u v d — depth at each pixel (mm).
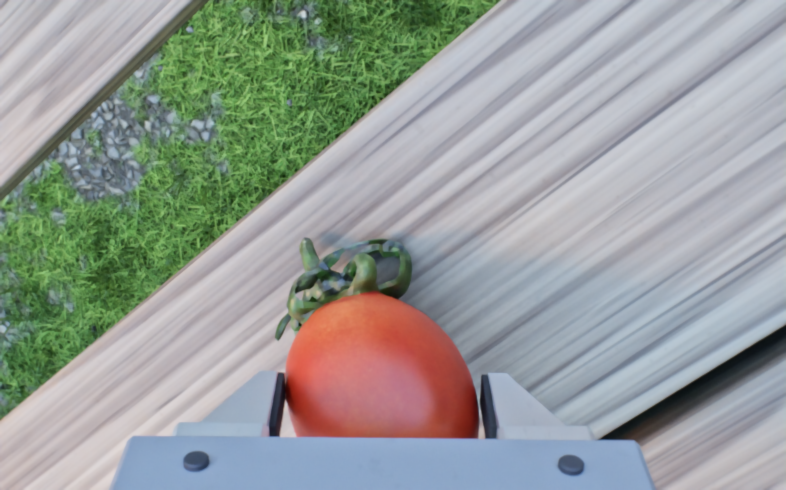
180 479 223
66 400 363
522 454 232
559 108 294
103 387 358
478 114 300
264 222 325
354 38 1060
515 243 309
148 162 1155
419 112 303
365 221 318
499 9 290
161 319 345
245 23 1080
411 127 305
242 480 223
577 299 310
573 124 294
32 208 1206
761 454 313
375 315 282
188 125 1130
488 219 309
